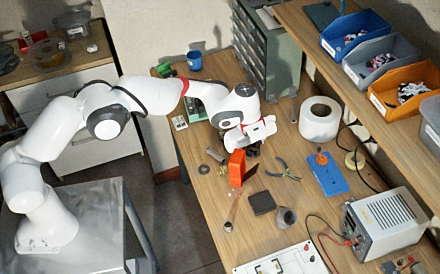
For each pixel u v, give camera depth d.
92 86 1.236
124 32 1.823
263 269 1.303
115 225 1.523
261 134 1.436
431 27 1.092
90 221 1.539
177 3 1.814
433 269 1.290
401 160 0.952
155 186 2.638
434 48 1.105
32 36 2.289
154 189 2.624
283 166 1.575
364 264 1.312
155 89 1.221
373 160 1.571
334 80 1.137
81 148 2.536
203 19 1.917
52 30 2.370
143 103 1.214
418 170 0.932
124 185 1.674
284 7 1.378
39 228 1.406
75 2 2.304
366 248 1.234
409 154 0.962
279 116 1.743
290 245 1.367
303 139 1.656
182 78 1.363
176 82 1.312
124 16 1.770
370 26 1.244
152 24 1.843
